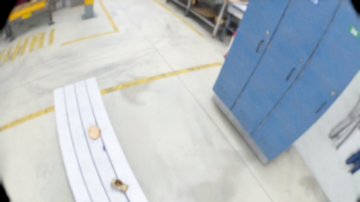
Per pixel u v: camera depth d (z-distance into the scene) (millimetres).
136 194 804
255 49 1265
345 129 1002
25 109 1340
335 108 1145
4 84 1416
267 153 1447
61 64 1873
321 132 1324
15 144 1076
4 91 1358
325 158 1308
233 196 1328
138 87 1892
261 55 1236
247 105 1519
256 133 1510
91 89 1167
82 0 3293
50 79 1680
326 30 736
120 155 922
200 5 3673
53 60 1890
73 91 1117
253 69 1347
